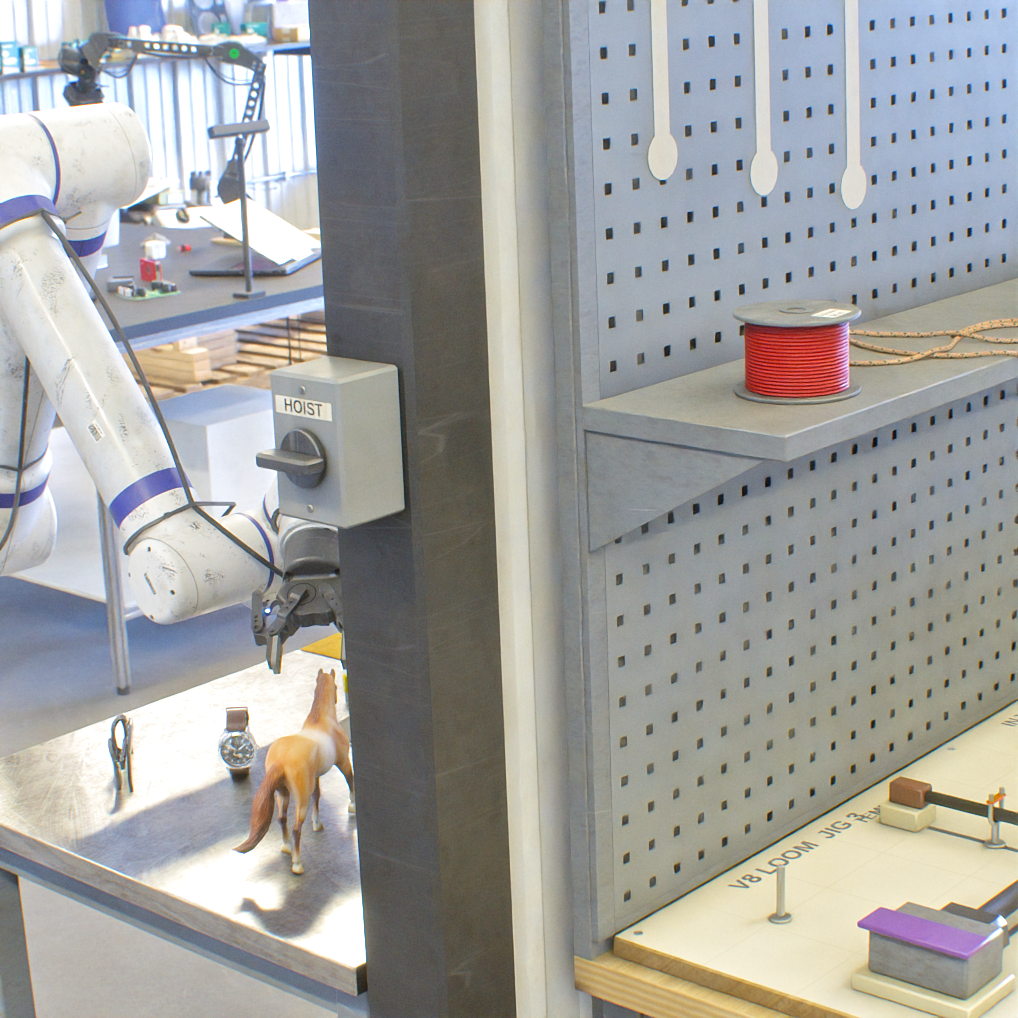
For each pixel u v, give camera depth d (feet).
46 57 30.969
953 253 7.584
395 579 5.990
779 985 6.273
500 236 6.041
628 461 6.106
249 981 12.779
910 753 7.851
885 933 6.108
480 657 6.160
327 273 5.905
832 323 6.012
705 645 6.781
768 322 6.021
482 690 6.187
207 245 21.158
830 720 7.401
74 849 7.387
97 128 8.857
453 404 5.928
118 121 8.945
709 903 6.821
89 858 7.312
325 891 7.012
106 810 7.711
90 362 8.285
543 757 6.546
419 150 5.690
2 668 18.387
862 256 7.144
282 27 31.991
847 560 7.335
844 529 7.293
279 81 34.369
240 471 19.361
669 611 6.614
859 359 6.622
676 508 6.566
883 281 7.262
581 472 6.221
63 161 8.710
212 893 7.021
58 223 8.539
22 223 8.403
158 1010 12.453
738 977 6.334
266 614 7.865
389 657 6.076
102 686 17.874
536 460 6.328
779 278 6.803
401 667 6.052
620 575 6.701
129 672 17.650
